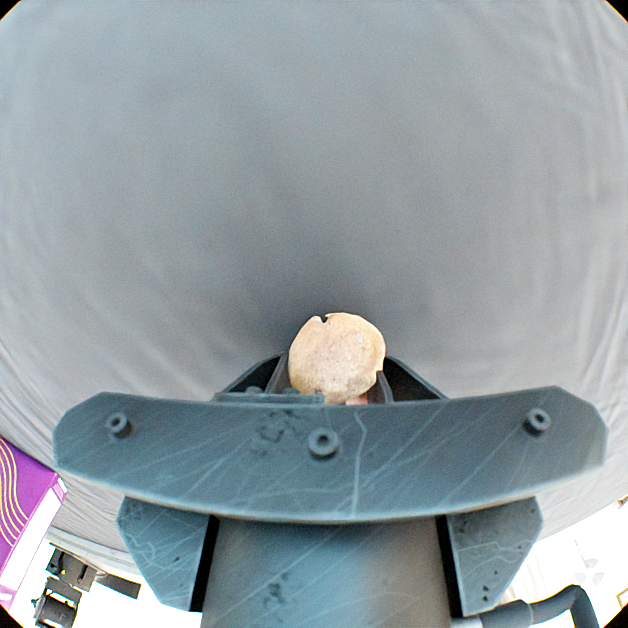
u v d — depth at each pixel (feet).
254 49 0.236
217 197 0.317
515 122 0.258
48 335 0.421
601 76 0.197
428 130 0.275
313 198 0.318
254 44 0.233
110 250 0.347
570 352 0.414
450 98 0.254
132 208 0.320
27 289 0.376
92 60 0.220
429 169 0.296
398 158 0.293
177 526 0.180
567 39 0.184
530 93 0.236
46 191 0.300
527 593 4.289
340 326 0.340
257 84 0.256
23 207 0.307
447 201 0.312
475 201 0.309
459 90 0.248
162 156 0.292
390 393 0.255
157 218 0.328
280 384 0.315
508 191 0.300
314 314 0.387
